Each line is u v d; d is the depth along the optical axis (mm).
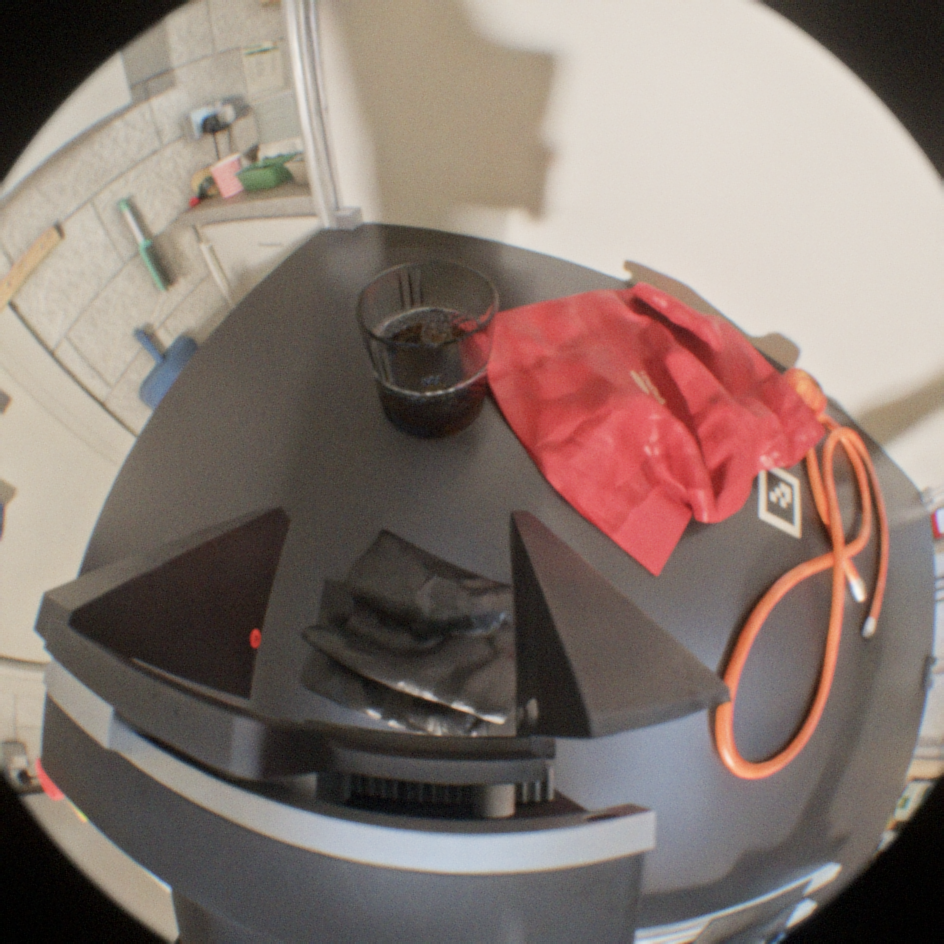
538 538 93
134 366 610
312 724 63
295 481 245
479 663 158
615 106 178
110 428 579
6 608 247
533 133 237
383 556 200
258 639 99
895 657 171
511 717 189
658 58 110
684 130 170
